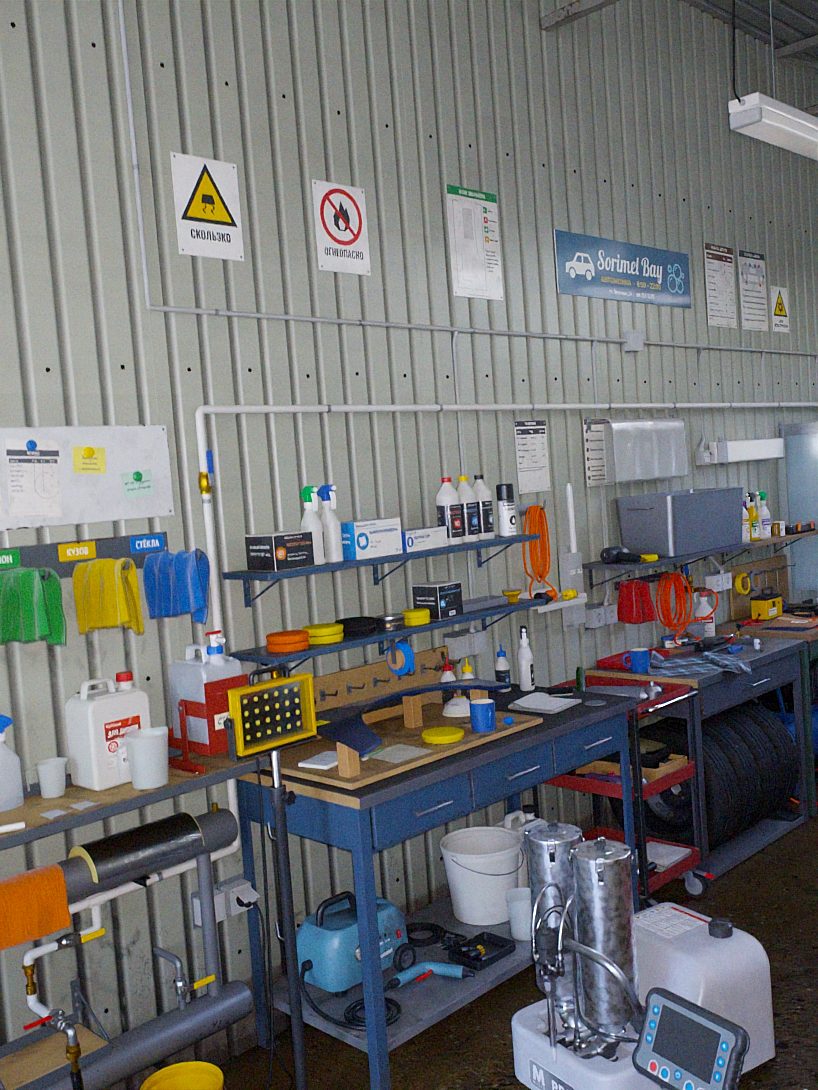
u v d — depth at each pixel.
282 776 3.100
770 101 3.488
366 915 2.897
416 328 3.853
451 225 4.010
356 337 3.663
